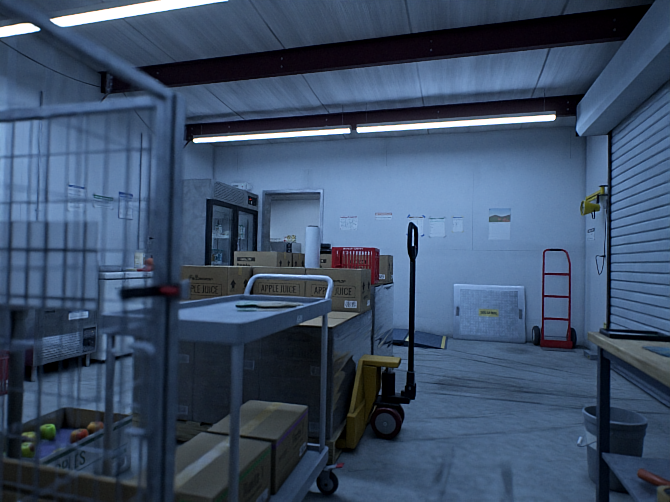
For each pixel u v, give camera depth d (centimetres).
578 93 482.5
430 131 607.2
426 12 355.3
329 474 185.2
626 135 413.6
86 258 87.9
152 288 73.3
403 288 621.5
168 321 80.2
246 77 439.4
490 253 590.6
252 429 162.0
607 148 480.5
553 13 350.9
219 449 144.3
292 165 673.0
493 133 593.5
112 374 123.7
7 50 385.2
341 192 650.4
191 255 556.8
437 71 445.5
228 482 112.5
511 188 585.4
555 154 571.7
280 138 659.1
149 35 402.7
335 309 282.9
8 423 134.4
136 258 509.5
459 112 526.9
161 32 397.8
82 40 61.1
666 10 267.5
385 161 633.3
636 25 344.0
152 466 77.4
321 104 535.0
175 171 81.1
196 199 556.8
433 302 609.6
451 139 608.6
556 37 359.7
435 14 357.3
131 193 533.8
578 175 563.6
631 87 340.2
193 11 363.2
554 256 568.9
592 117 419.0
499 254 587.5
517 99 503.3
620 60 343.3
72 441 192.4
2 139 382.2
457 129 593.5
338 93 503.8
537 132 578.3
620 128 427.0
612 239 444.0
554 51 401.9
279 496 152.9
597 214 511.5
